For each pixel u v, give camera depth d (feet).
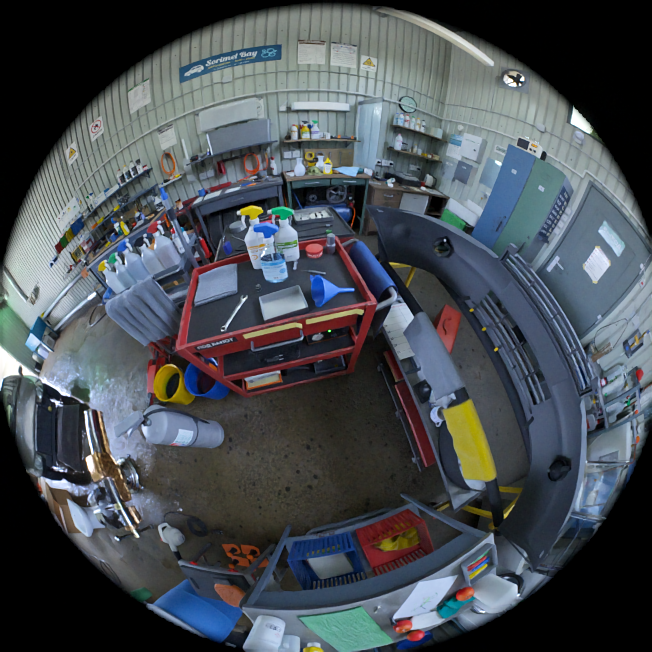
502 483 2.623
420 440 3.310
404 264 3.571
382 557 1.688
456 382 2.074
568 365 0.995
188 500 2.485
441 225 2.253
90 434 1.677
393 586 0.527
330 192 6.248
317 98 3.187
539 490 0.800
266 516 2.628
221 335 1.767
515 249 1.460
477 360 4.713
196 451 3.247
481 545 0.575
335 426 3.851
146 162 2.779
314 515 2.731
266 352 2.946
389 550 1.779
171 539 1.377
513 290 1.880
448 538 2.059
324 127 4.397
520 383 1.879
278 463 3.353
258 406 4.013
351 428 3.831
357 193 7.138
